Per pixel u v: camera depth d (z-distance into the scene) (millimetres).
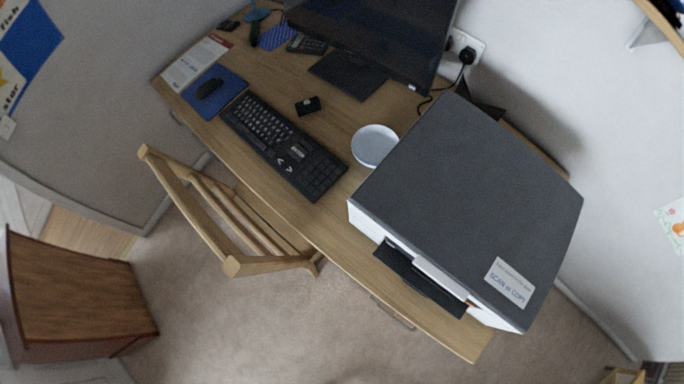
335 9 591
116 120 823
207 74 833
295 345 1187
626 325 852
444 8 407
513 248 434
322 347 1185
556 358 1076
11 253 361
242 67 839
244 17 943
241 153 719
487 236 443
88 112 667
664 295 503
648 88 294
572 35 389
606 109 444
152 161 512
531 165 491
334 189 679
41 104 428
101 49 567
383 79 784
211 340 1178
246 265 453
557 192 469
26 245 481
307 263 883
